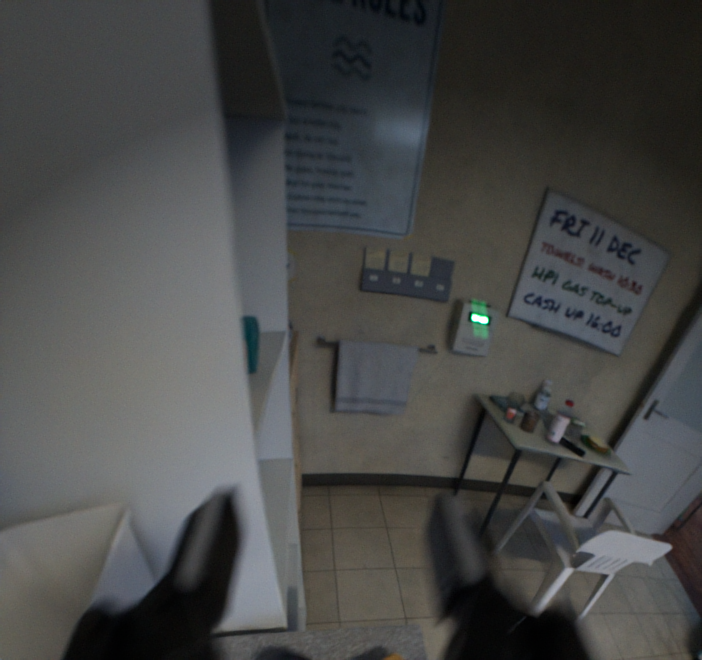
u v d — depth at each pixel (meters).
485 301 1.159
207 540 0.080
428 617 1.743
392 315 1.216
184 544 0.084
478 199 0.756
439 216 0.819
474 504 2.240
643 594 2.116
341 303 1.138
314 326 1.221
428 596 1.804
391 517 2.056
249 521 0.386
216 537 0.082
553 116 0.494
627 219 0.750
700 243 0.765
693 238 0.755
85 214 0.097
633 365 1.397
